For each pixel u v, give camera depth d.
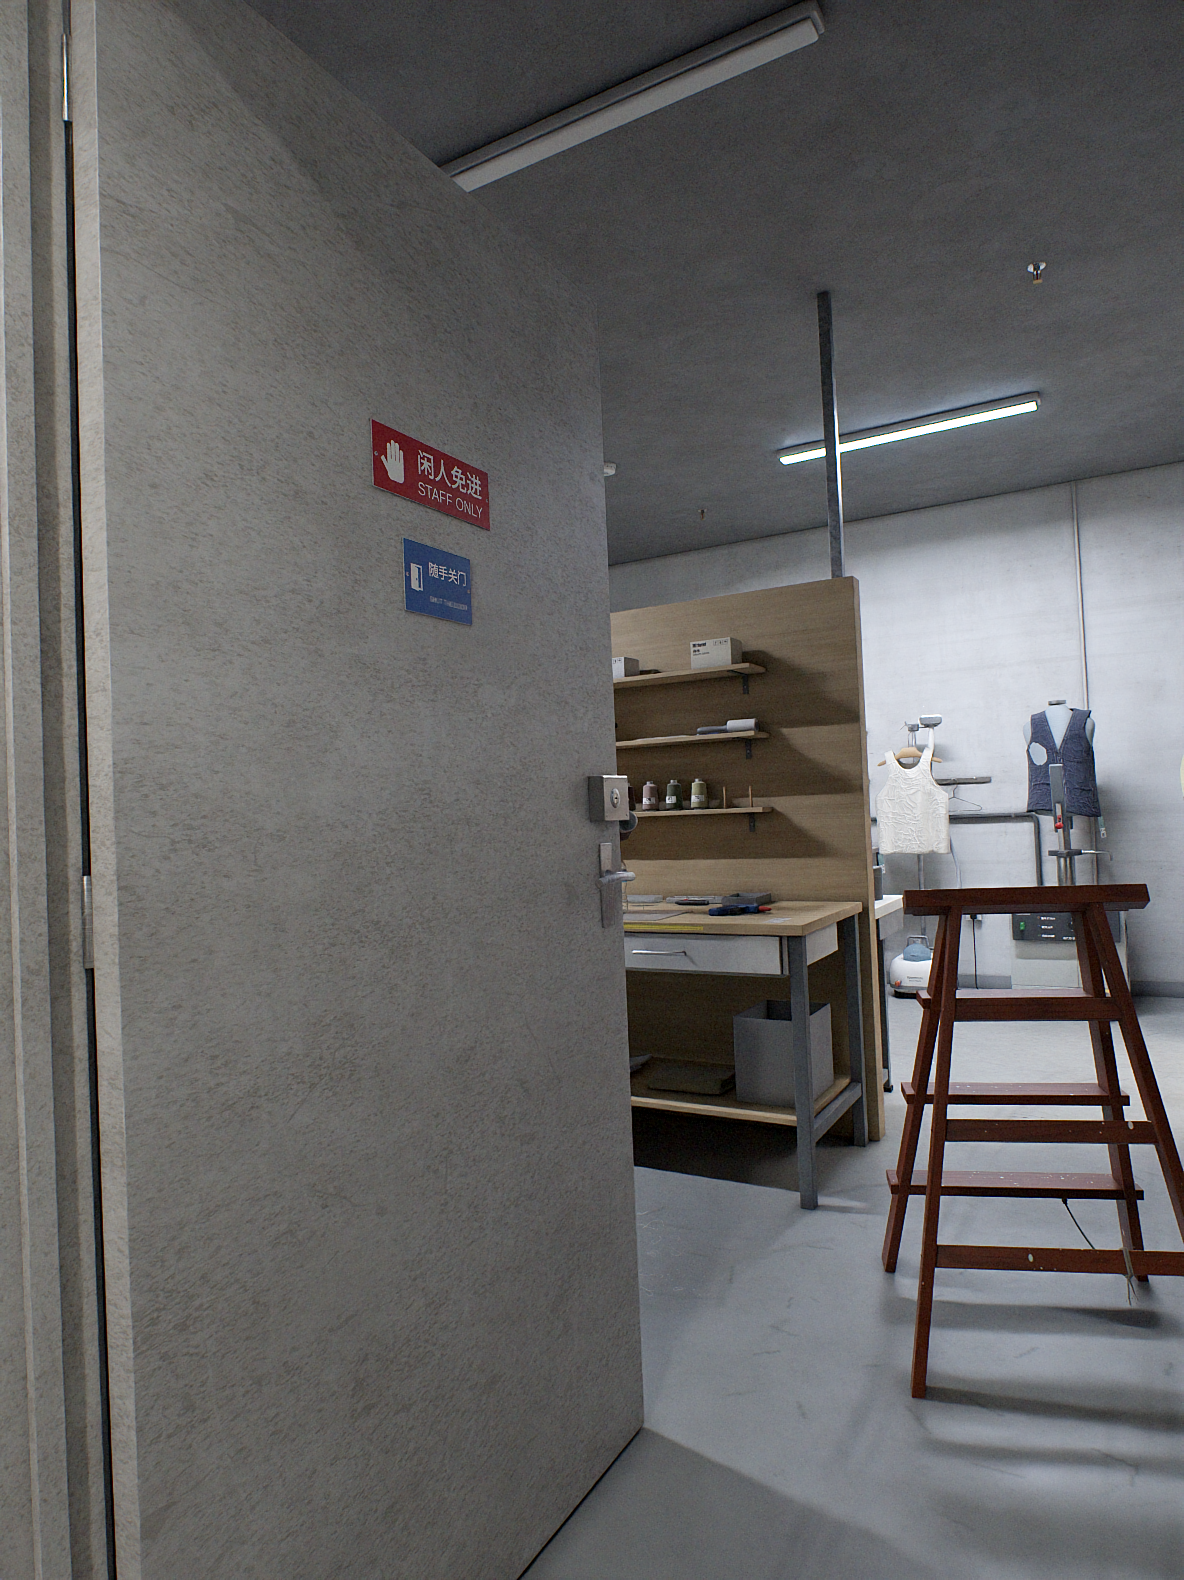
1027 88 2.427
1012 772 5.701
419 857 1.326
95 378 0.955
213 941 1.031
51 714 0.937
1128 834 5.403
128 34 0.991
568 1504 1.563
